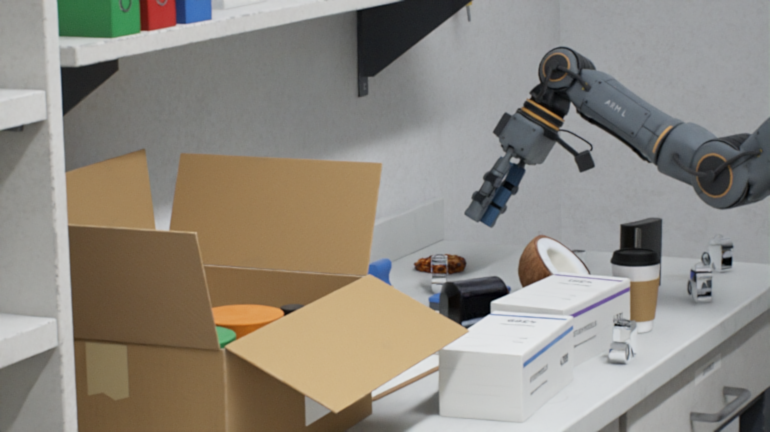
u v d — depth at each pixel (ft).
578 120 13.359
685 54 12.993
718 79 12.931
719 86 12.936
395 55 10.913
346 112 10.902
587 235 13.465
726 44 12.873
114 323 7.449
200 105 9.669
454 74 12.001
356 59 10.961
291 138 10.420
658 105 13.121
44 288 7.008
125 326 7.437
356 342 7.775
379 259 10.406
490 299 9.400
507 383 8.321
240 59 9.950
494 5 12.418
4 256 7.054
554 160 13.361
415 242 11.468
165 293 7.303
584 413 8.453
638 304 9.610
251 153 10.093
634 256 9.566
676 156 9.911
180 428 7.457
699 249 13.166
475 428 8.274
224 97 9.847
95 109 8.945
